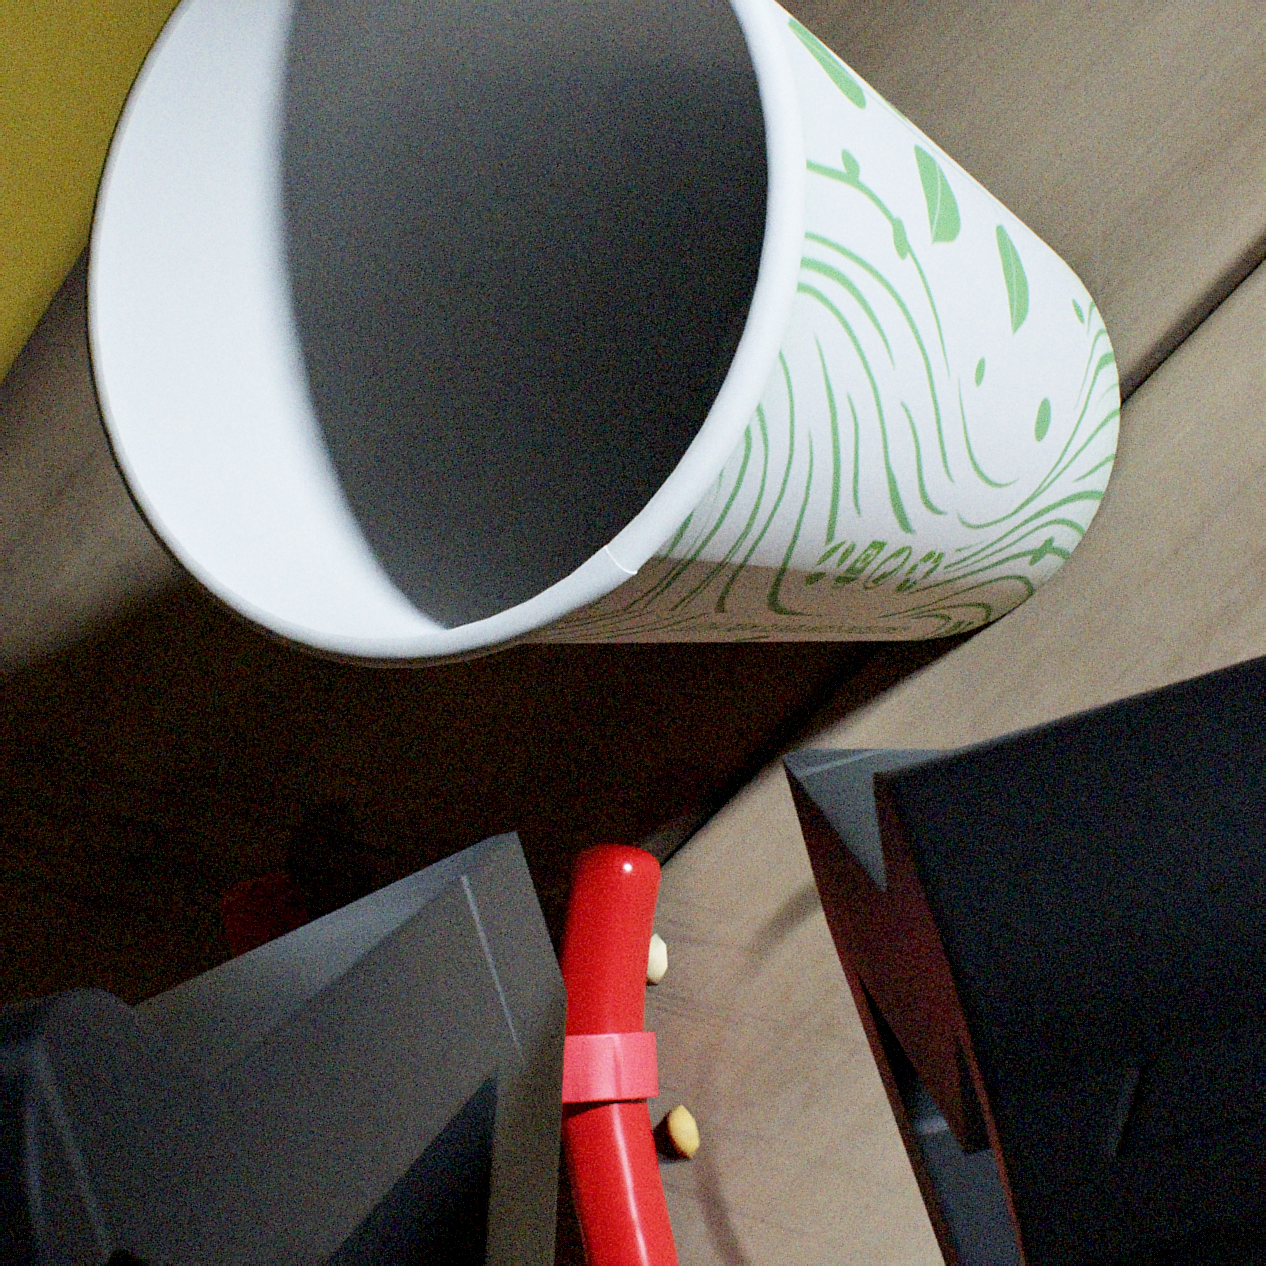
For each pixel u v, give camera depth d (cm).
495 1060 16.0
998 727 37.6
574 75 34.3
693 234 37.7
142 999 43.7
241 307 32.6
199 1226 11.5
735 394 27.1
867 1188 37.8
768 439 28.4
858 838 13.6
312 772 42.6
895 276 30.0
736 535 29.3
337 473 33.1
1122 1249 8.7
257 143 32.3
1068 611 37.3
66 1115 10.6
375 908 15.9
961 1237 14.2
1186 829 10.0
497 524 34.9
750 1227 38.5
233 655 43.5
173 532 30.1
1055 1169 9.3
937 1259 37.2
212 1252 11.6
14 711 45.5
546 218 35.9
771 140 27.2
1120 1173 9.1
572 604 27.8
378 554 32.5
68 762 44.8
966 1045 10.1
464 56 33.3
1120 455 37.1
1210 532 36.5
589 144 35.5
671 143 36.1
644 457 38.1
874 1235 37.7
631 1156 38.2
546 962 17.5
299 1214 12.6
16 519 45.8
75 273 45.8
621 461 37.6
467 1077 15.5
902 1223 37.5
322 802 42.5
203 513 30.8
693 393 39.0
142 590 44.5
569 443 36.9
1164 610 36.6
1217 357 36.6
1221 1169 9.0
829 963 38.4
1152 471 36.9
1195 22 37.2
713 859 39.3
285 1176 12.6
